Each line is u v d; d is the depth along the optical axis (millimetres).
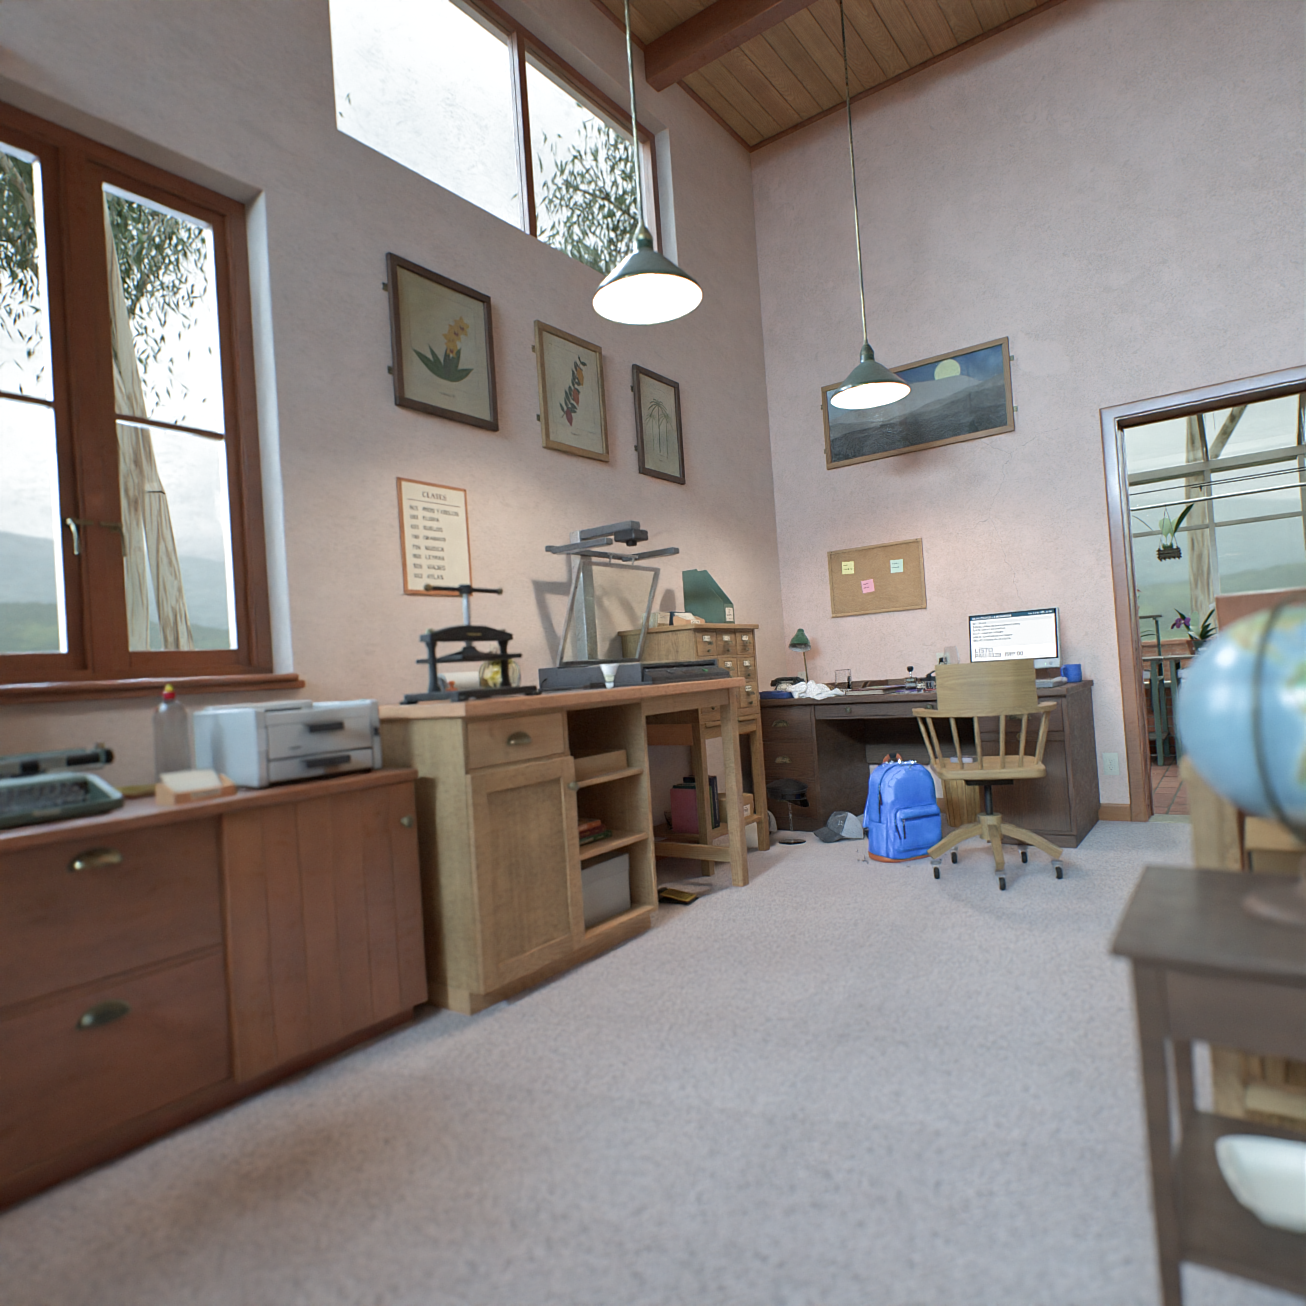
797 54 4720
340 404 2881
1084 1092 1754
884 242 5036
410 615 3062
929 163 4866
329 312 2870
